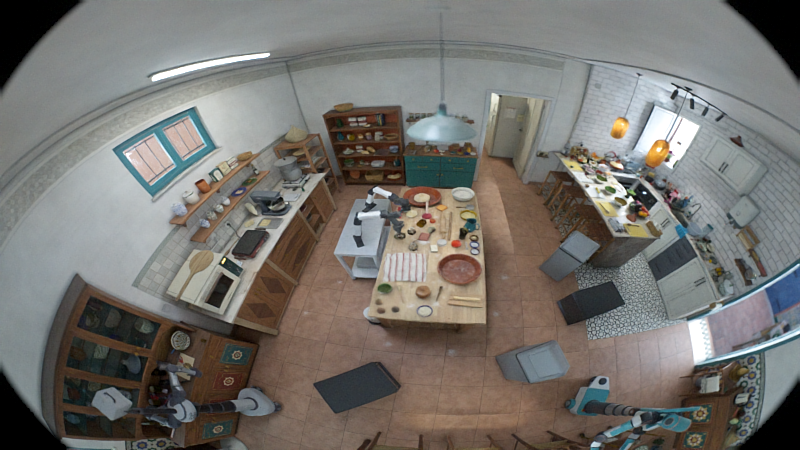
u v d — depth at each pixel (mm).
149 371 809
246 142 2294
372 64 2434
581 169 2907
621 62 1019
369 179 4196
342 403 1383
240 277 1899
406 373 1913
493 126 4252
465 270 1900
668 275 2048
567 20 417
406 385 1809
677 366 1224
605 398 1187
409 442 1282
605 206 2266
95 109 434
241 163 2162
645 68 843
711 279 1269
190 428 712
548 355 1288
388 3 462
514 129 4169
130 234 1109
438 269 1850
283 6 330
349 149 3728
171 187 1469
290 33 766
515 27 777
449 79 2558
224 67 1267
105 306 714
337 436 1326
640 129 2430
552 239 3080
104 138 698
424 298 1745
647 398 1071
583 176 2753
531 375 1294
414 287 1824
